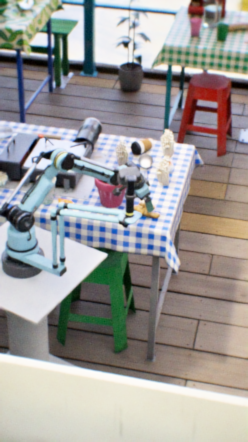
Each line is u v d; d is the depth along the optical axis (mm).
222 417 1425
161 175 3257
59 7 5370
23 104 5071
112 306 3370
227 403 1402
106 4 5748
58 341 3547
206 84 4822
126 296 3710
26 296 2652
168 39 4656
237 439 1450
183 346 3538
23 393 1513
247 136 5197
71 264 2804
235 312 3738
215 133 4903
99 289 3859
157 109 5526
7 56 6141
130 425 1495
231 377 3383
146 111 5496
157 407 1449
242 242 4213
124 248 3085
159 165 3241
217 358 3477
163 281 3919
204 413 1430
